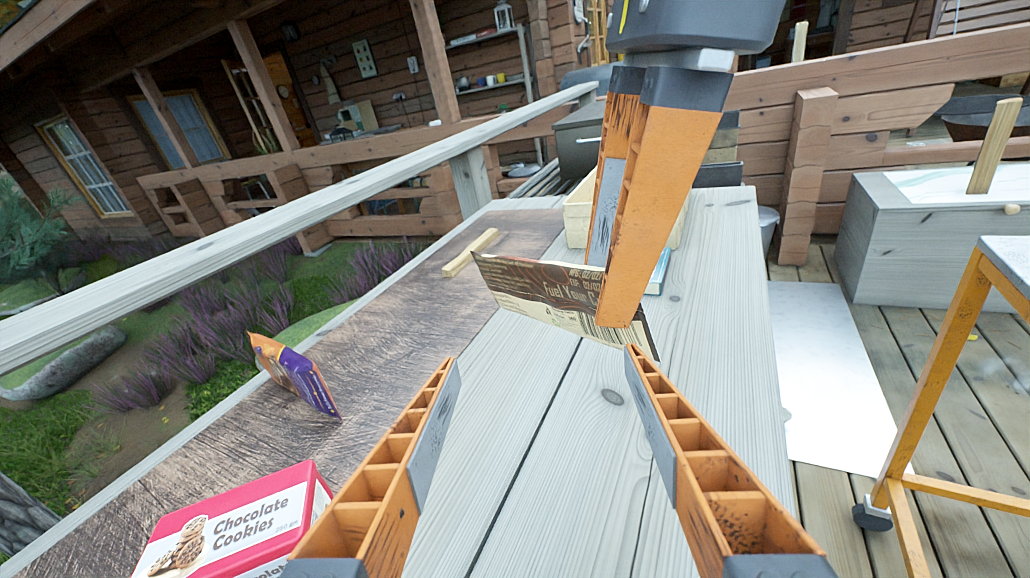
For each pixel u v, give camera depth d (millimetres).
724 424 358
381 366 536
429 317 626
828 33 6179
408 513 123
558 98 1647
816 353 1439
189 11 3186
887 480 839
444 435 162
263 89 3260
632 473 334
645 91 144
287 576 92
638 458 345
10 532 776
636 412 389
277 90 10066
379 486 126
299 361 451
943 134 3154
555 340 515
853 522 960
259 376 581
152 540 310
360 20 4743
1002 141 1283
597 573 275
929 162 1741
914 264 1476
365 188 781
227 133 5955
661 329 492
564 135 1221
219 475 422
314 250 3759
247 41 3122
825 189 1946
